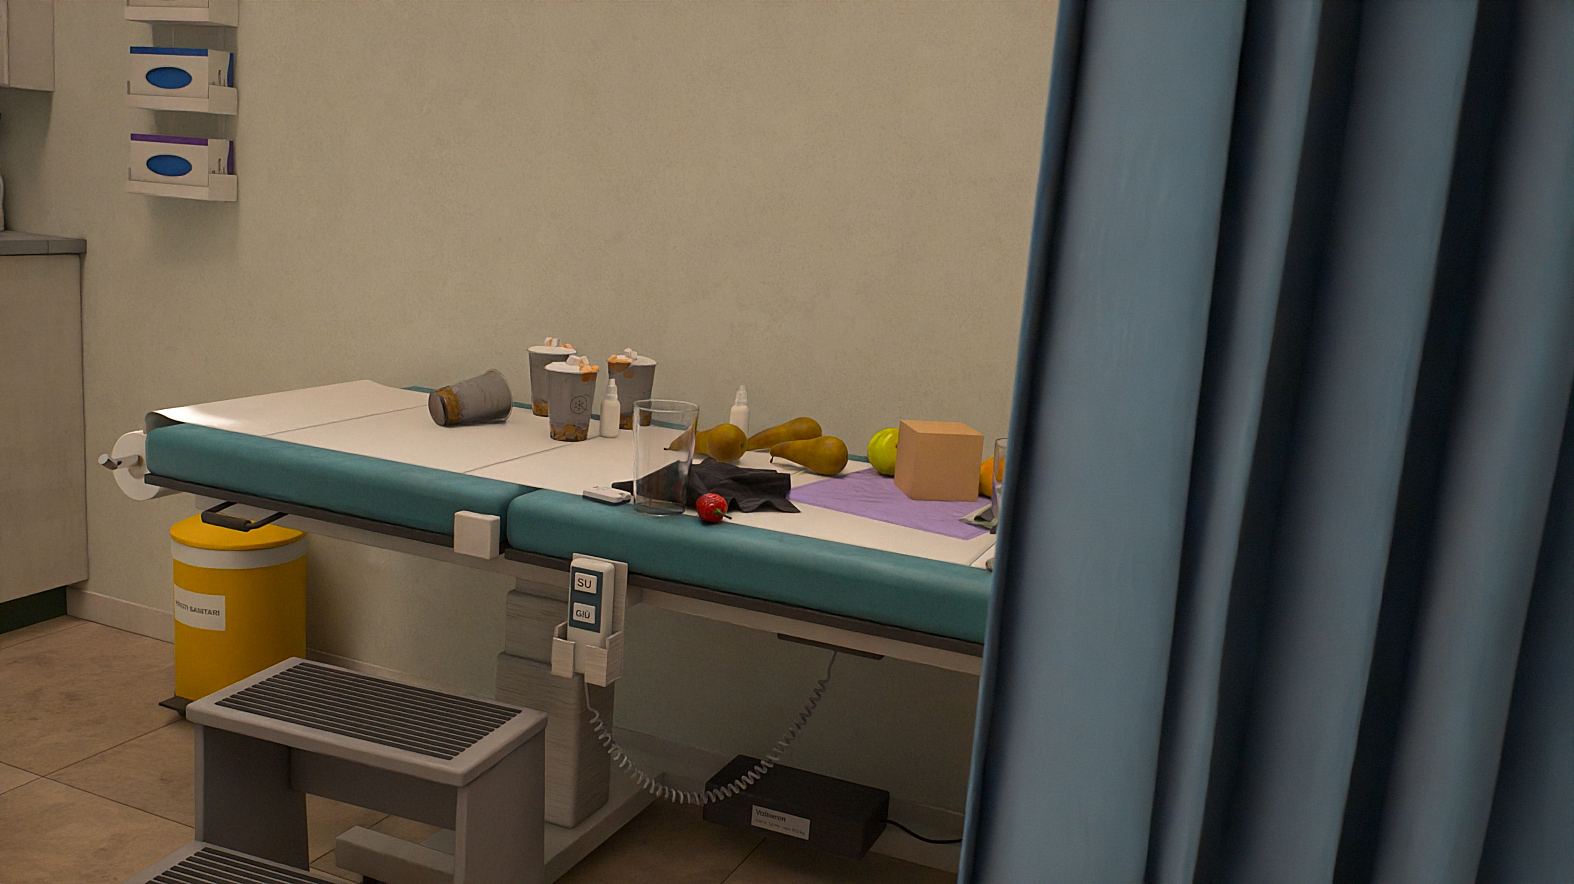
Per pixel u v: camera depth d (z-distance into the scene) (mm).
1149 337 612
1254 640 773
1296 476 681
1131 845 647
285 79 2613
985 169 2120
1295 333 726
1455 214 687
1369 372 597
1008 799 729
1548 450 561
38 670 2748
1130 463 625
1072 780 671
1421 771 617
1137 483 623
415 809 1851
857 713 2358
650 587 1664
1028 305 676
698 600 1702
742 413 2193
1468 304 701
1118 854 652
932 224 2167
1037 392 722
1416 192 569
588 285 2427
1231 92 576
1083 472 654
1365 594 597
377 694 1792
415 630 2706
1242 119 639
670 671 2491
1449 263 693
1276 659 686
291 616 2613
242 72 2651
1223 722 764
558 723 2066
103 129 2817
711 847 2257
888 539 1663
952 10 2099
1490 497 572
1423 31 568
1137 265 617
